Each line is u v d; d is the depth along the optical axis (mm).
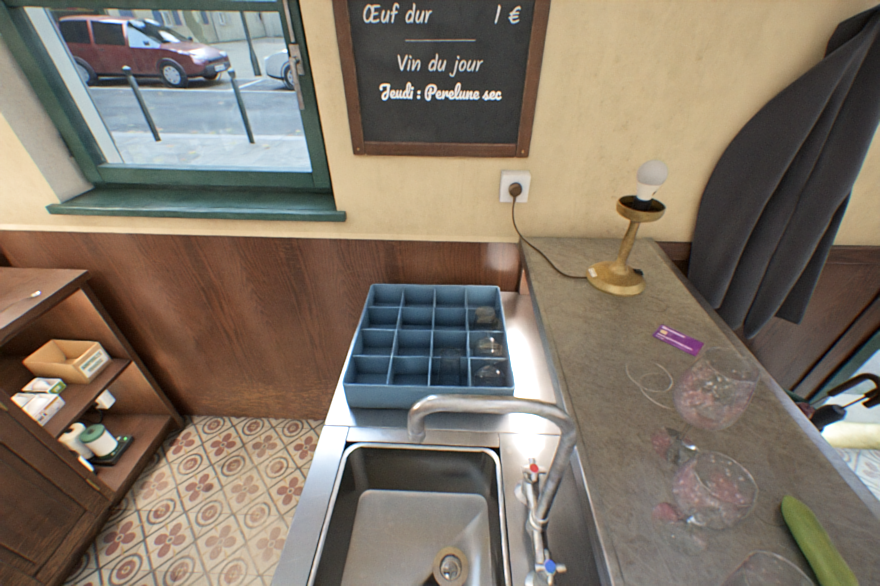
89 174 1251
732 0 845
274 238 1265
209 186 1306
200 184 1254
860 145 871
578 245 1119
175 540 1467
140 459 1609
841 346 1434
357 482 881
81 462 1355
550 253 1081
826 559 451
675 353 765
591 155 1057
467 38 893
